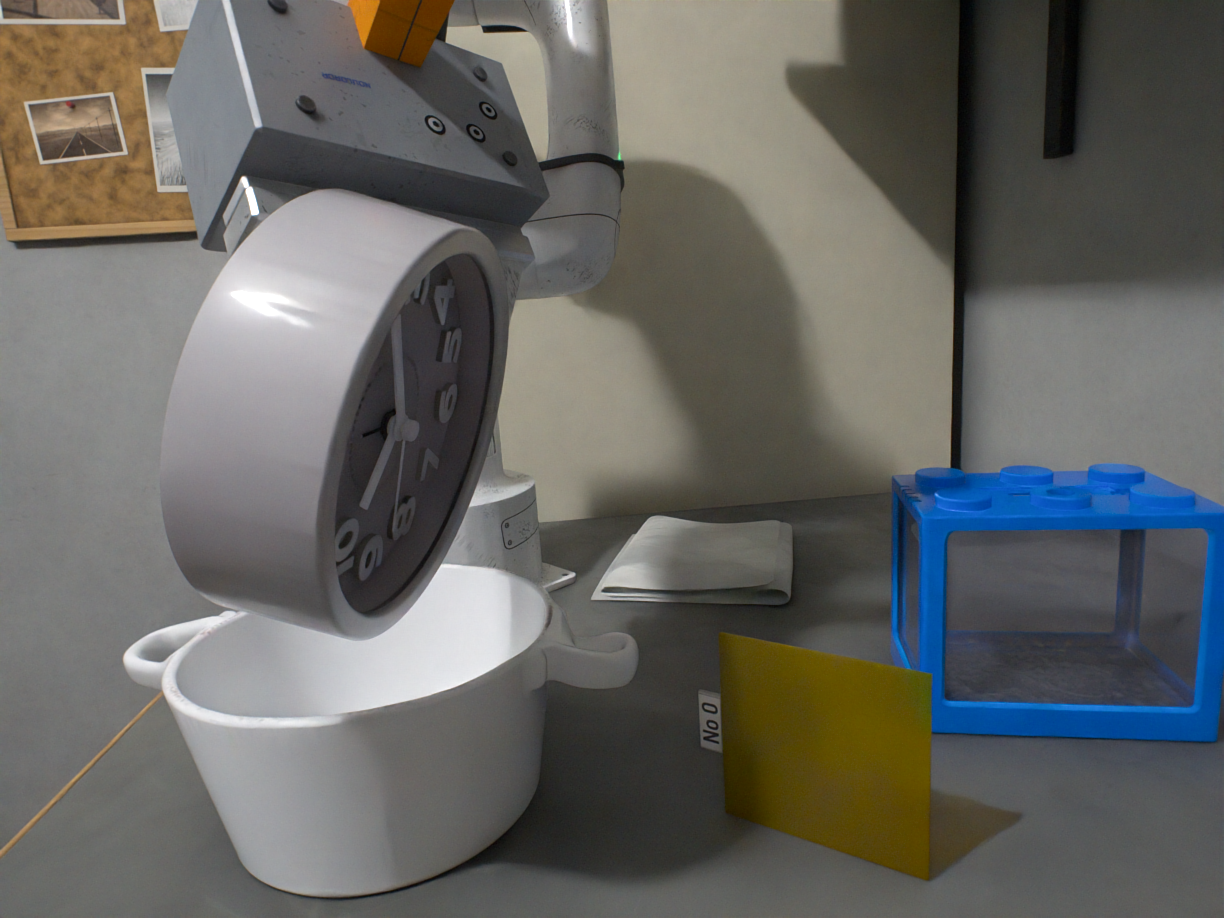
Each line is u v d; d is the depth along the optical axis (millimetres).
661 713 373
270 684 343
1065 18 577
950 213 737
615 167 495
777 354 745
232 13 233
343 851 257
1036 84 636
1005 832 278
